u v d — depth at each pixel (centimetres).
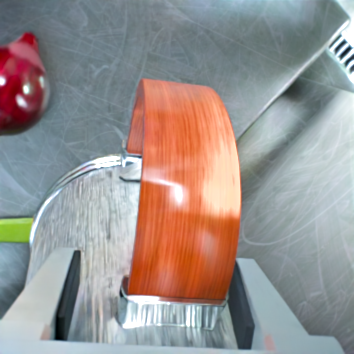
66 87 41.8
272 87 44.4
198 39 42.4
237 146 51.1
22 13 39.8
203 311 14.0
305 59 44.2
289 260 32.7
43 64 41.1
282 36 43.3
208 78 43.4
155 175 13.1
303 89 48.5
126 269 16.7
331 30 43.8
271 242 35.5
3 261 45.0
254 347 12.9
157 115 14.1
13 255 45.0
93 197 21.5
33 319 11.8
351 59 134.9
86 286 16.4
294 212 35.9
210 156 13.6
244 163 47.3
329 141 38.7
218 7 41.9
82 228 19.6
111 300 15.5
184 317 14.2
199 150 13.7
